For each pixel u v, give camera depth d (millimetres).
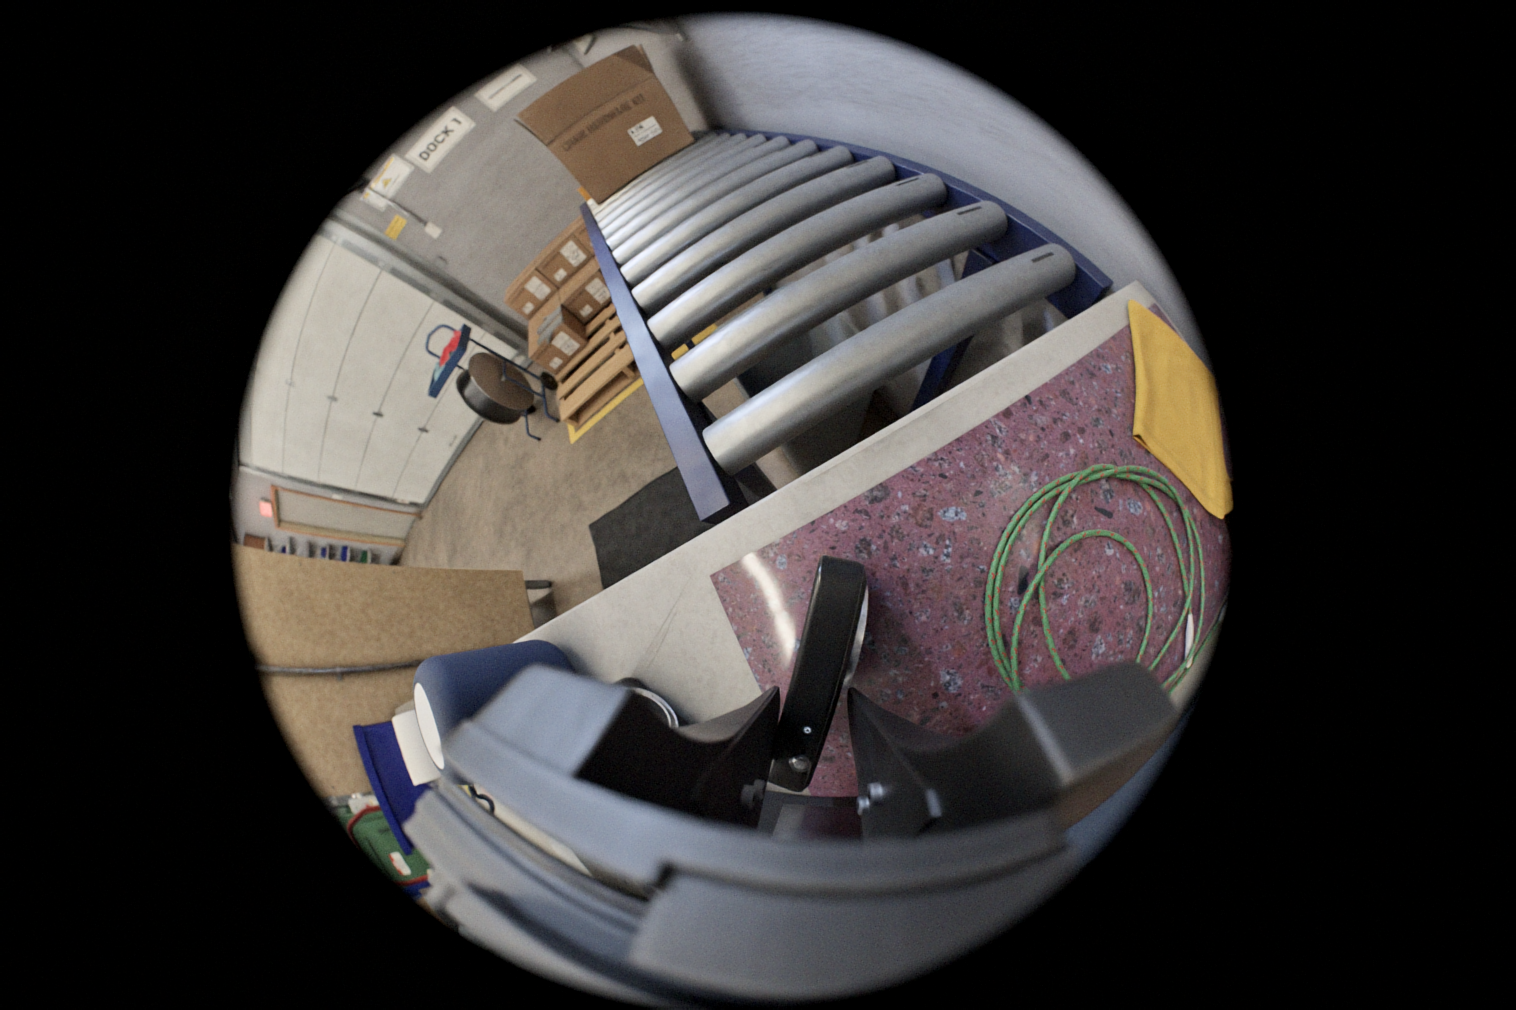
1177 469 69
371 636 564
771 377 952
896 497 150
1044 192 110
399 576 752
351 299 763
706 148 435
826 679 92
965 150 147
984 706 112
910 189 198
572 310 1523
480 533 1941
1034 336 267
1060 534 110
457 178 691
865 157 244
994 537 126
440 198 730
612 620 210
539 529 1609
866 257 199
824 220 228
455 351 1049
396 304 1053
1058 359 119
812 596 100
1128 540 89
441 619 841
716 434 218
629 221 403
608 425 1516
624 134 382
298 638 301
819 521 164
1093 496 103
